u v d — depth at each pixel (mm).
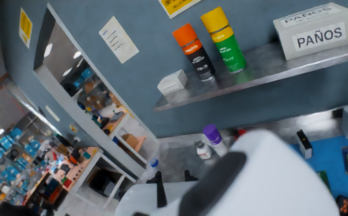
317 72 458
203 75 508
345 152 389
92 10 630
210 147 874
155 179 204
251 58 462
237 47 410
